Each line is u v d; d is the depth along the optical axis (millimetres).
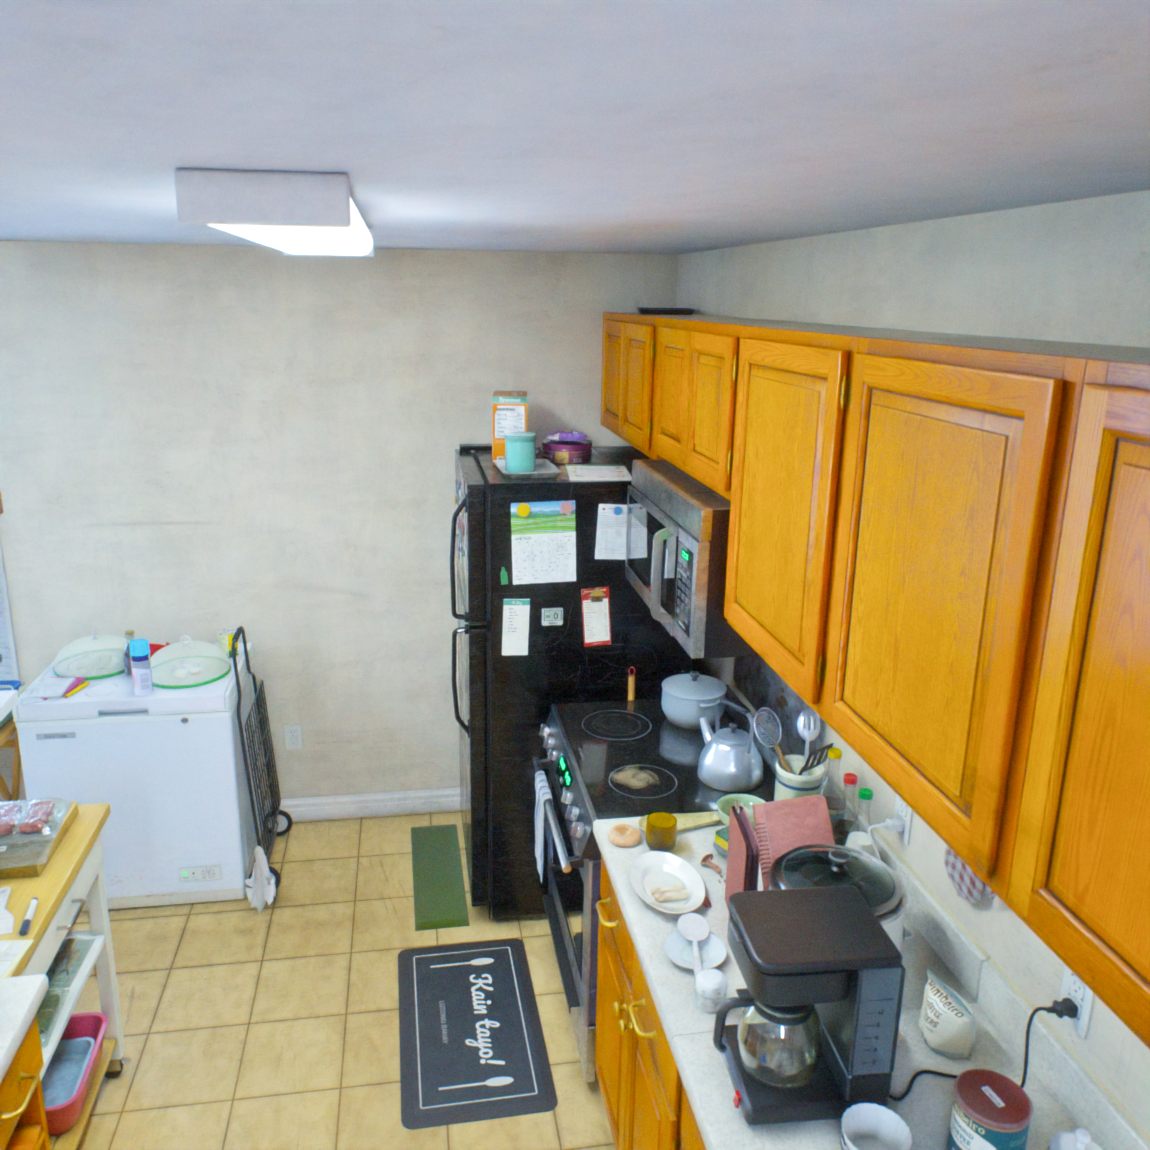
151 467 3810
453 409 3938
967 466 1374
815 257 2623
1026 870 1262
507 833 3486
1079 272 1604
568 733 3088
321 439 3885
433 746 4294
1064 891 1191
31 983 1942
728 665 3433
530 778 3445
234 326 3728
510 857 3512
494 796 3441
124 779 3504
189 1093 2809
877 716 1659
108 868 3580
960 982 1982
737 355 2355
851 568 1753
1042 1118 1654
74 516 3810
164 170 1364
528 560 3241
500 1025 3073
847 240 2433
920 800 1523
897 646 1584
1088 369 1153
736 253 3240
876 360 1628
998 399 1296
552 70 722
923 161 1177
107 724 3444
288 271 3709
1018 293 1764
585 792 2723
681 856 2417
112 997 2780
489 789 3447
